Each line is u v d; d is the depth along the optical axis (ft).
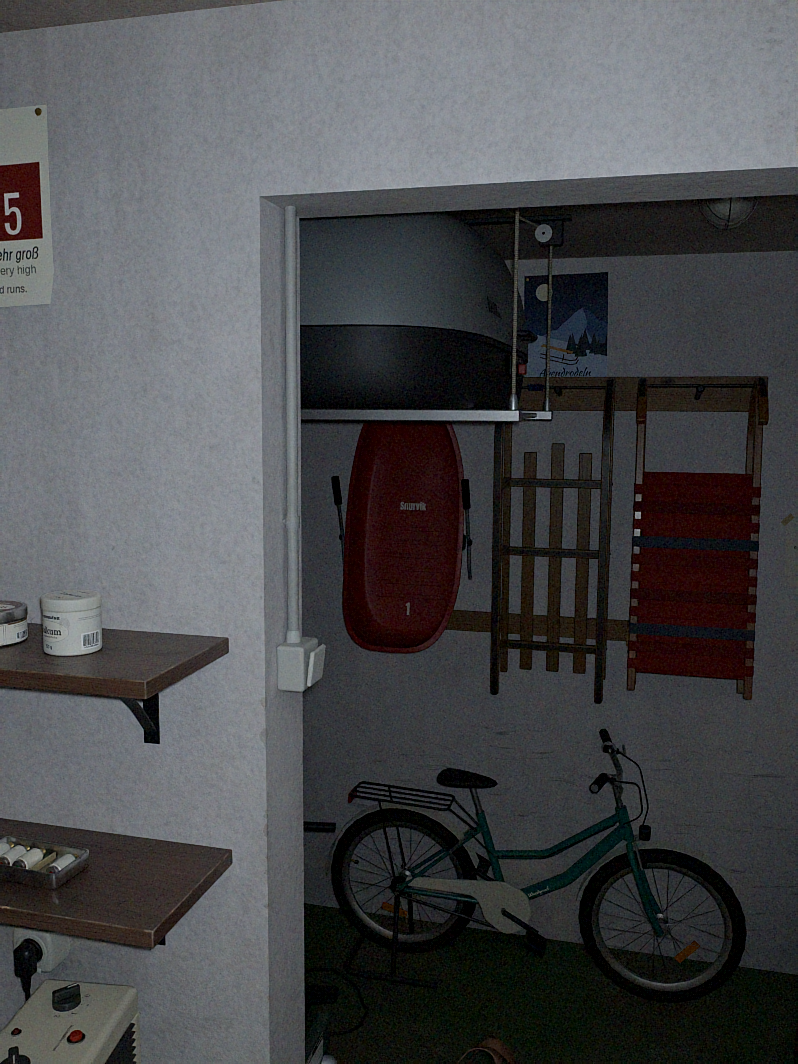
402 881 10.335
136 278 4.095
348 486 10.999
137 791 4.402
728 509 9.038
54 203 4.154
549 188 3.741
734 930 9.524
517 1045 9.152
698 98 3.437
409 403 5.477
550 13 3.533
